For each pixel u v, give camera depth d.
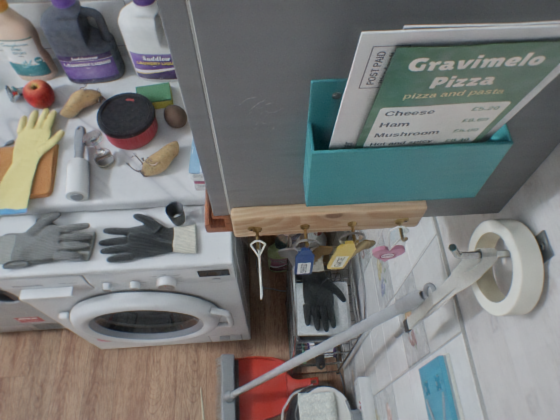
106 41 1.264
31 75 1.324
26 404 1.747
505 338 0.547
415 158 0.371
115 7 1.261
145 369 1.815
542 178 0.457
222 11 0.277
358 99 0.292
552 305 0.452
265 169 0.427
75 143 1.200
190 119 0.363
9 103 1.308
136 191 1.171
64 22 1.170
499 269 0.552
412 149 0.359
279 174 0.436
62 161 1.213
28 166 1.175
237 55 0.307
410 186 0.409
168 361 1.831
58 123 1.275
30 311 1.542
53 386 1.780
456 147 0.361
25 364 1.818
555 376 0.454
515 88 0.286
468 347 0.647
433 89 0.279
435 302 0.593
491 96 0.294
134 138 1.187
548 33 0.238
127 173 1.198
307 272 0.564
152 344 1.817
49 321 1.652
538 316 0.477
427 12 0.288
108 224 1.180
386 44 0.238
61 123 1.276
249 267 2.032
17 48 1.240
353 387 1.597
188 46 0.301
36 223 1.131
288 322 1.871
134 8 1.165
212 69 0.316
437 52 0.242
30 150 1.195
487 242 0.531
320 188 0.401
